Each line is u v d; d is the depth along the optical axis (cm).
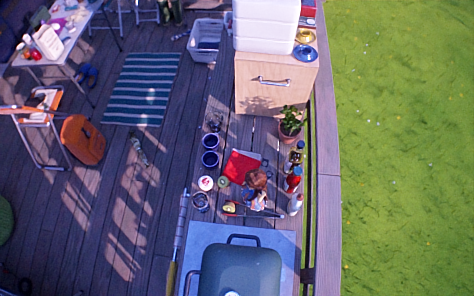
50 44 167.3
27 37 184.6
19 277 173.9
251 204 105.5
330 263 92.1
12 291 123.7
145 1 316.4
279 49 101.9
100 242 189.9
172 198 205.6
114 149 223.8
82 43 284.9
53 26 193.3
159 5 264.0
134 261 184.6
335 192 103.7
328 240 95.7
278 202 120.6
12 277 173.3
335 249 94.2
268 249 90.1
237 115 140.3
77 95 250.6
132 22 297.2
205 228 115.6
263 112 137.0
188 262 109.3
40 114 184.9
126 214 199.7
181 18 285.3
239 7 86.2
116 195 206.3
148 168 216.3
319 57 134.7
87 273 179.2
